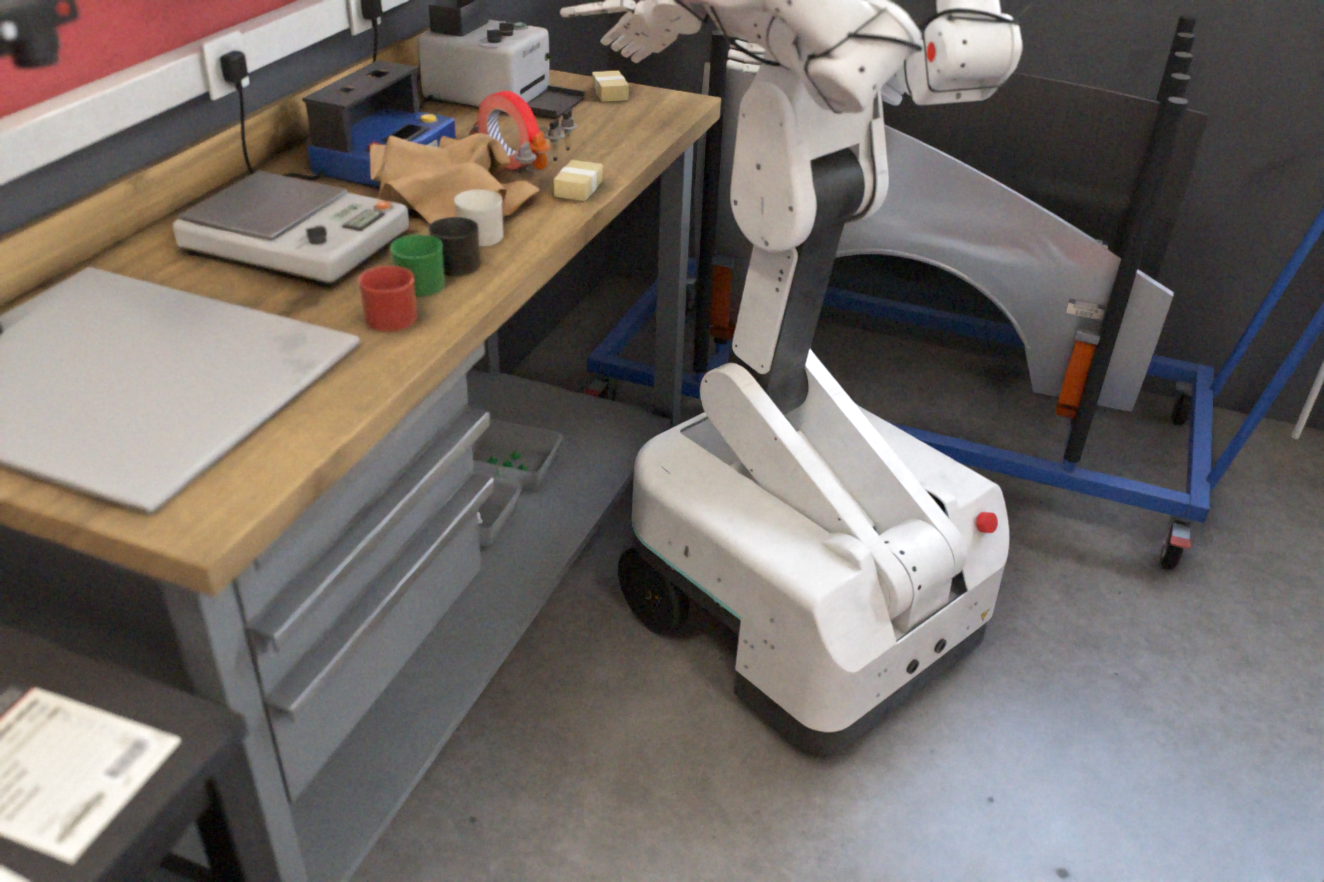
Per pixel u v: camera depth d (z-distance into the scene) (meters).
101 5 1.590
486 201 1.743
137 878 1.108
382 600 1.518
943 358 3.234
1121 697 2.232
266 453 1.288
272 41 1.859
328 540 1.415
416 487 1.521
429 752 1.868
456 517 1.660
